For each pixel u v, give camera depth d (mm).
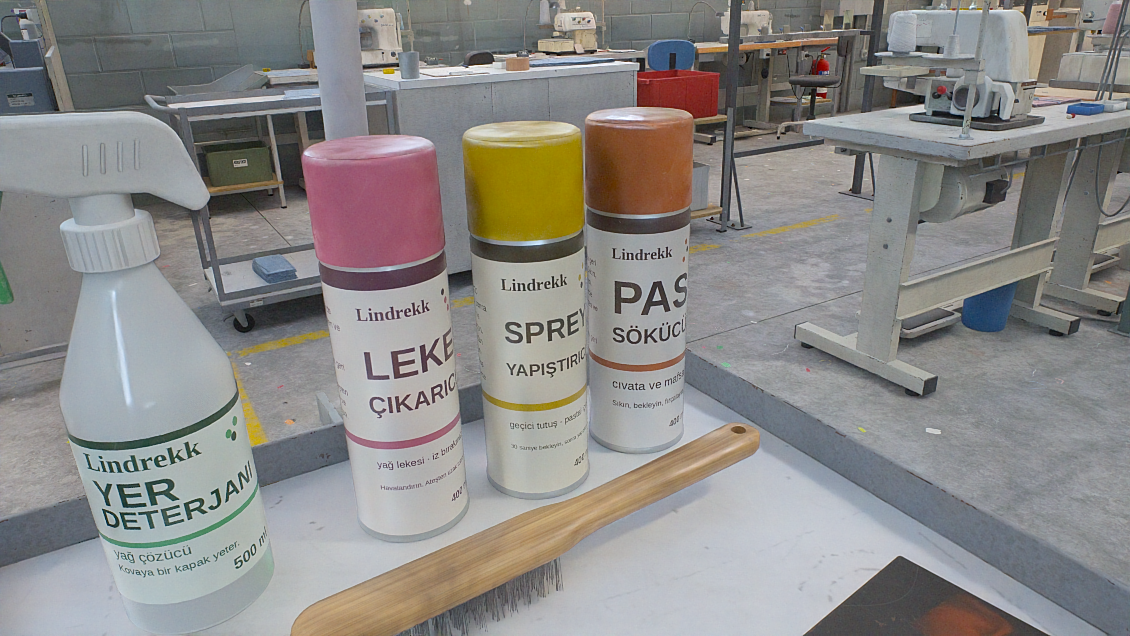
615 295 457
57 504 414
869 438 2083
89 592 389
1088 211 2779
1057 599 364
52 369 2621
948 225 3945
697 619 362
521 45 5792
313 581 393
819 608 367
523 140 374
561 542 366
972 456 1990
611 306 461
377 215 350
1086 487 1855
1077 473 1909
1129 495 1821
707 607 369
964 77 1955
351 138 384
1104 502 1799
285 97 2872
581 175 402
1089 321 2771
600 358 481
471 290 3235
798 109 6624
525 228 389
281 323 2950
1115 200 4318
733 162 3936
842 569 391
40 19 3246
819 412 2219
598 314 471
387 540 420
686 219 451
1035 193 2650
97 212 305
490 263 402
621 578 389
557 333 416
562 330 417
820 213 4223
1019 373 2412
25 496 1933
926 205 2149
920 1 7913
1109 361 2473
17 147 282
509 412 433
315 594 384
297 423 2238
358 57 406
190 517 339
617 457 492
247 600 372
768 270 3373
